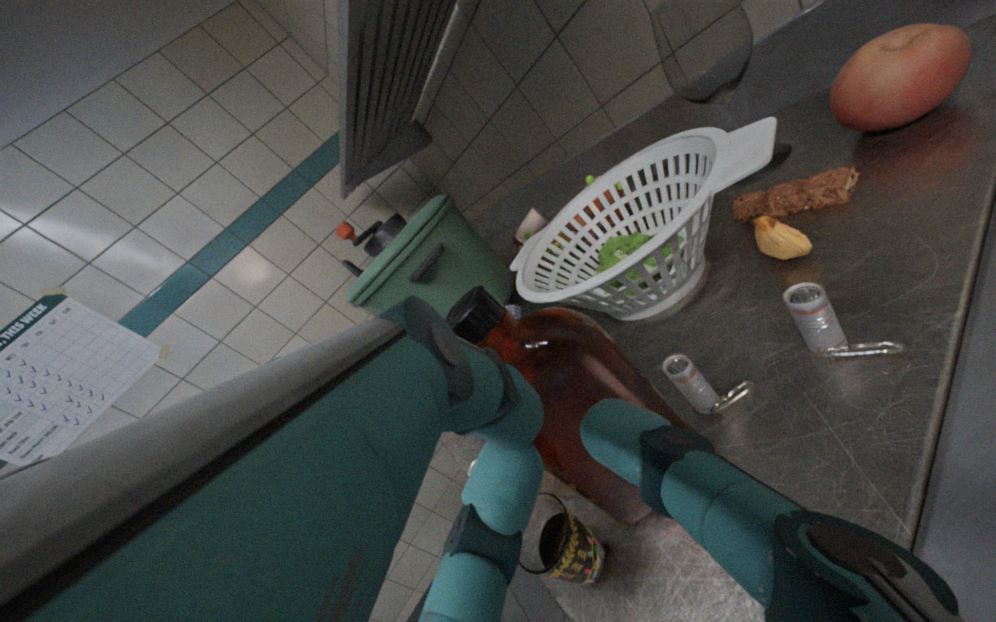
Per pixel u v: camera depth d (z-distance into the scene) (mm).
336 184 1174
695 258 321
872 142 310
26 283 848
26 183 842
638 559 221
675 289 338
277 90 1084
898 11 340
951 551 140
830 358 219
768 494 60
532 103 730
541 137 793
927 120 284
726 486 64
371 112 703
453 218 618
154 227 957
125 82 920
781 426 213
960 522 144
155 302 965
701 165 334
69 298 883
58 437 881
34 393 858
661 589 201
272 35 1072
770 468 203
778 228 277
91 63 888
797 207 315
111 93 908
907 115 280
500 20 623
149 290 956
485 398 62
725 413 243
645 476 82
